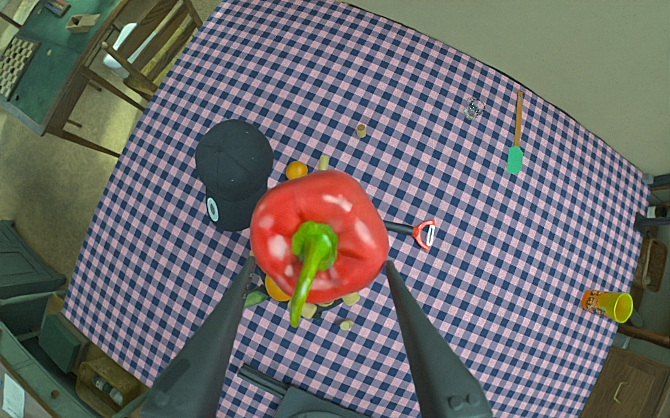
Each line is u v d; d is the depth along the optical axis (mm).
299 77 695
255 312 617
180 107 685
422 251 639
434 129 679
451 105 688
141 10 1714
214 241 639
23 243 1370
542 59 581
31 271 1225
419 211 651
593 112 619
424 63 705
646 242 1196
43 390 707
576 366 593
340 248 145
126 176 659
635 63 417
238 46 710
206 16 1688
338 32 716
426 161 667
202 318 613
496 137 678
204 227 643
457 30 645
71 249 1458
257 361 601
